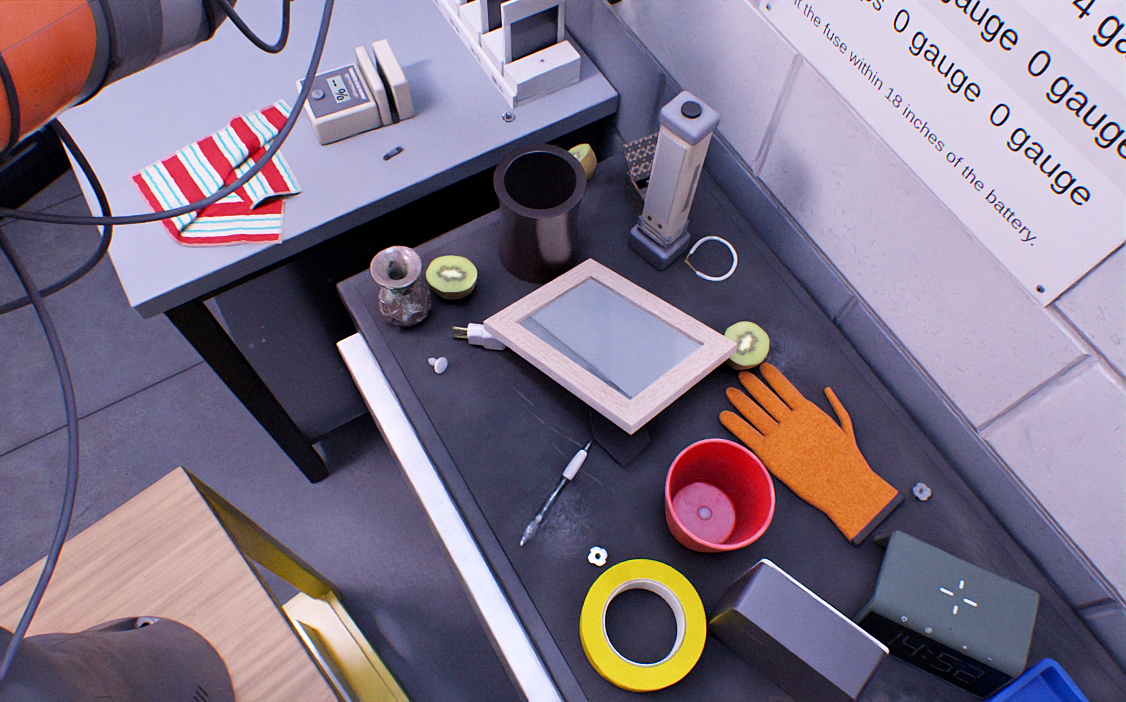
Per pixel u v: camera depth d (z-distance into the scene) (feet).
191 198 3.581
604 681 2.554
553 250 3.020
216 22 1.804
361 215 3.694
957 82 2.209
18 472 6.026
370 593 5.736
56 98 1.400
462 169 3.818
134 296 3.395
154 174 3.672
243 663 2.894
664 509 2.807
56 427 6.192
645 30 3.536
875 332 3.089
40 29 1.319
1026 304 2.381
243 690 2.855
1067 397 2.408
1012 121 2.115
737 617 2.264
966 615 2.476
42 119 1.389
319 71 3.989
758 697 2.550
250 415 6.294
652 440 2.918
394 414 3.096
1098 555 2.600
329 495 6.037
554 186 3.075
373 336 3.076
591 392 2.647
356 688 5.011
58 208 7.078
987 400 2.719
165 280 3.434
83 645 2.289
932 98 2.309
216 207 3.602
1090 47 1.846
